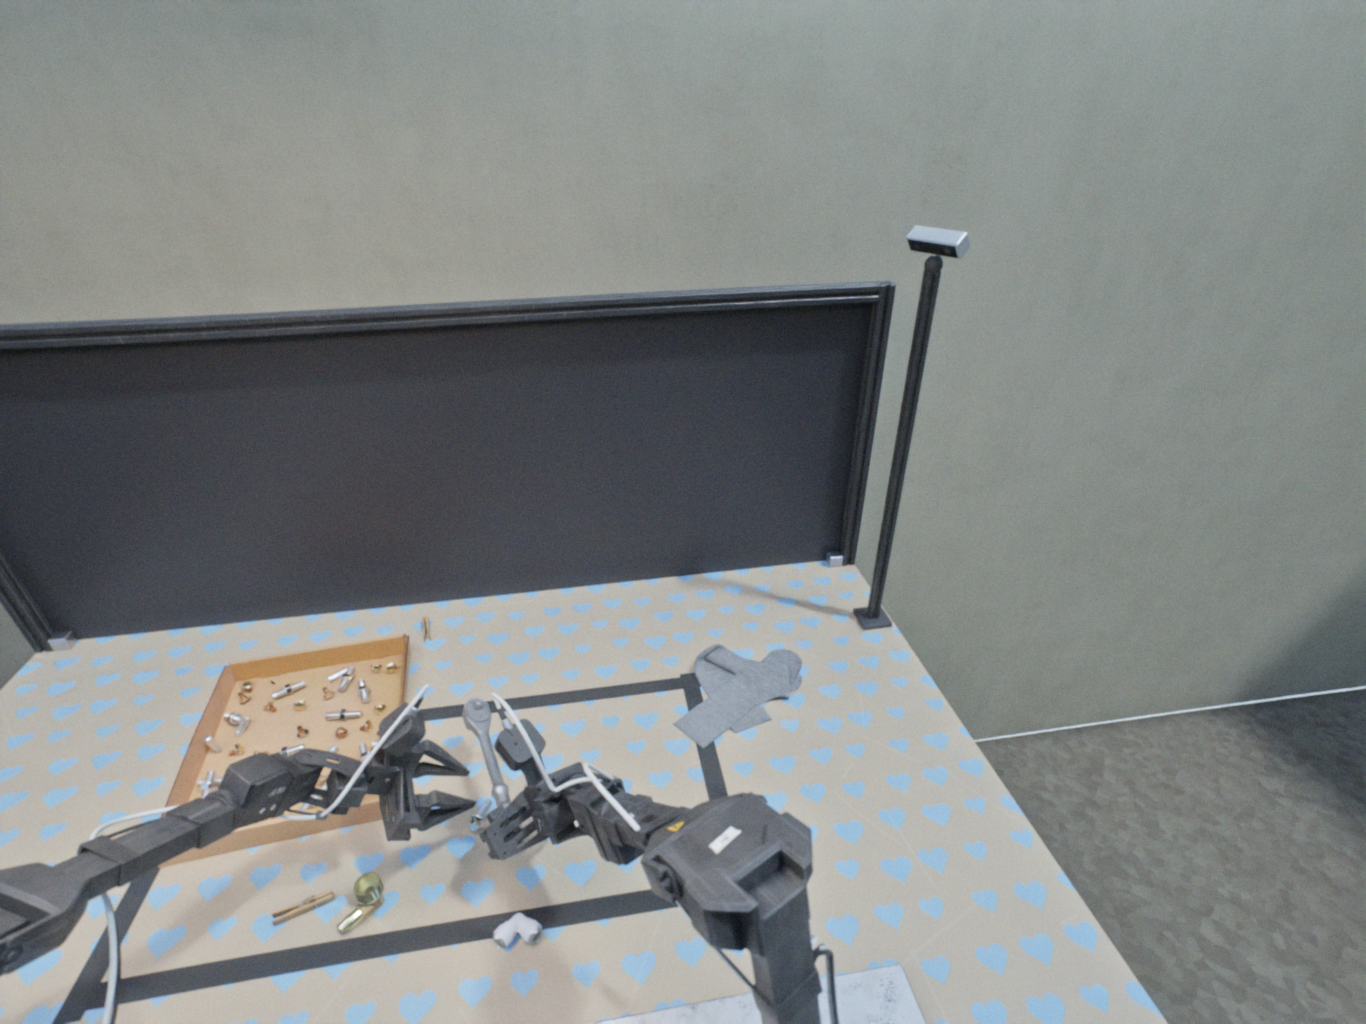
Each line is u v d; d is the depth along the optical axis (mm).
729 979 818
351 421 1226
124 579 1311
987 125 1264
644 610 1425
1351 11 1264
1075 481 1732
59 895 529
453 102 1120
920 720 1160
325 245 1198
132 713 1193
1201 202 1404
